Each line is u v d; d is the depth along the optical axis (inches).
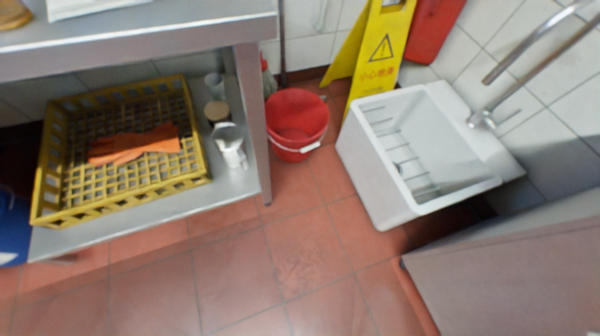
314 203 41.19
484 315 22.38
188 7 10.58
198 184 32.31
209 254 36.08
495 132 35.22
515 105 31.82
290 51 46.85
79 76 37.13
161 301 32.75
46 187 28.70
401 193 29.68
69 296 32.33
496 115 34.45
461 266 23.49
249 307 33.10
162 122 37.34
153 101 39.26
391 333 32.73
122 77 39.66
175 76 37.95
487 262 20.51
